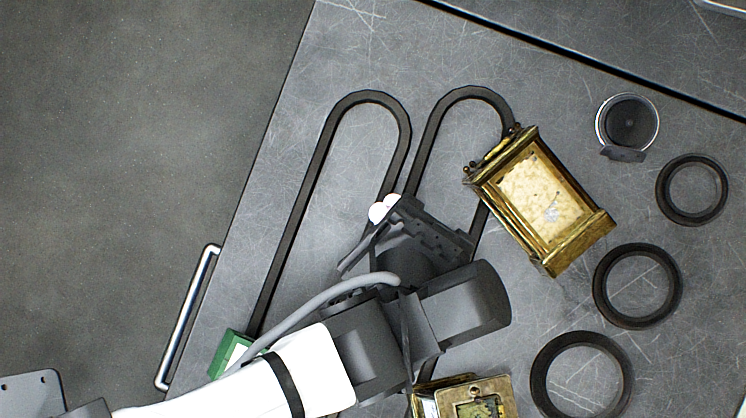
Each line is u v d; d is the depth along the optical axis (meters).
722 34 1.220
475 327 0.966
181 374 1.260
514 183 1.179
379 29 1.235
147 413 0.854
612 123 1.209
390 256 1.075
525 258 1.239
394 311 0.988
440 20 1.232
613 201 1.233
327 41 1.238
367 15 1.235
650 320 1.234
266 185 1.247
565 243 1.167
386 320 0.965
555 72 1.229
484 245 1.240
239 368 0.958
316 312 1.251
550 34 1.227
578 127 1.231
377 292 0.995
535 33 1.228
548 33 1.228
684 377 1.238
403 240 1.077
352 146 1.242
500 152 1.166
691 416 1.239
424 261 1.076
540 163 1.178
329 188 1.245
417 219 1.068
